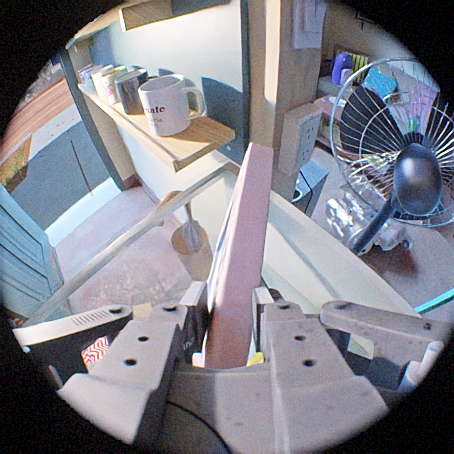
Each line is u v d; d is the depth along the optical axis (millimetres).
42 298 818
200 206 836
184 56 311
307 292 409
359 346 363
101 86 533
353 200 1208
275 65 228
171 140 354
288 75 250
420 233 1307
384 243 1111
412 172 247
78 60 731
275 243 390
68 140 2324
